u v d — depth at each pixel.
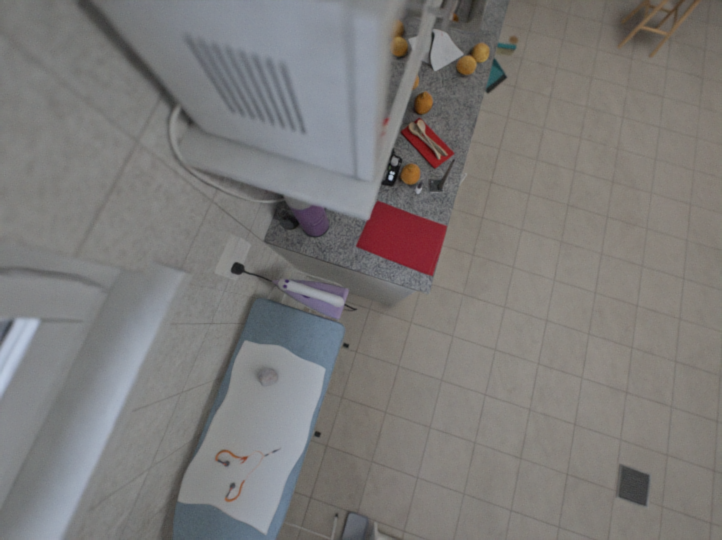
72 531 0.423
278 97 0.321
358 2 0.208
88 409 0.443
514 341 1.726
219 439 0.799
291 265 1.253
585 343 1.730
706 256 1.851
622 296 1.791
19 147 0.286
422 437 1.613
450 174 0.949
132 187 0.416
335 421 1.623
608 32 2.199
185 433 0.791
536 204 1.906
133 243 0.446
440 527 1.527
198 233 0.588
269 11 0.225
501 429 1.628
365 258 0.888
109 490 0.564
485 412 1.644
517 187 1.928
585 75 2.117
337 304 0.785
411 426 1.624
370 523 1.526
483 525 1.532
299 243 0.894
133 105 0.382
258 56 0.273
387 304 1.714
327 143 0.378
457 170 0.953
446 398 1.656
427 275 0.880
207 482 0.778
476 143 1.990
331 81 0.274
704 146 2.012
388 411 1.637
